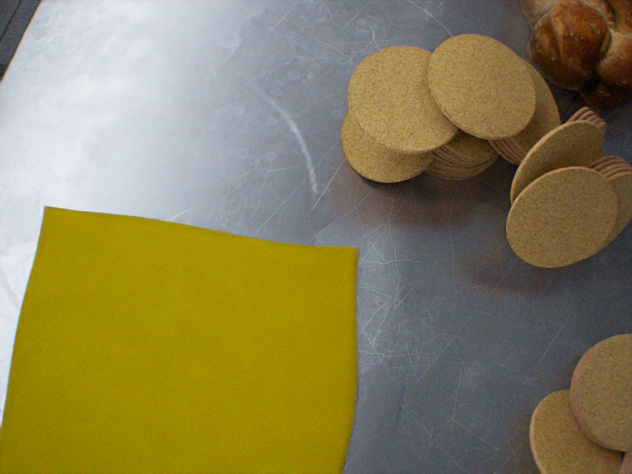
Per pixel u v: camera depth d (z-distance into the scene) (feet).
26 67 1.612
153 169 1.525
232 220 1.489
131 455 1.284
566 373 1.399
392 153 1.511
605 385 1.286
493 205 1.535
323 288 1.434
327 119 1.593
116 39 1.652
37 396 1.313
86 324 1.376
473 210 1.527
